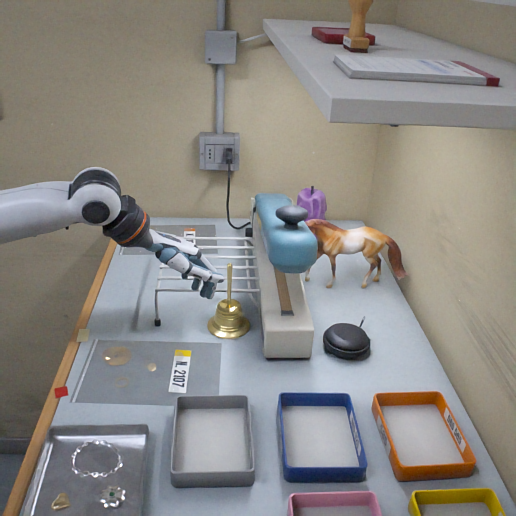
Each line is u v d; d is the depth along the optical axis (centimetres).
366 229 102.0
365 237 100.9
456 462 67.9
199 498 62.8
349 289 106.4
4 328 149.7
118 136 124.5
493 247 73.0
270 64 118.2
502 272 70.5
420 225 100.5
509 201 68.8
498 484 65.5
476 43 77.6
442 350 89.6
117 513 60.0
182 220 132.3
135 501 61.5
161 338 90.2
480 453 70.0
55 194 68.9
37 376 158.8
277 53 117.1
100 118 122.2
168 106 121.7
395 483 65.5
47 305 146.5
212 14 112.5
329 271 112.5
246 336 91.6
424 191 98.6
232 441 70.2
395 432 72.4
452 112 42.8
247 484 64.2
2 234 68.3
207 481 63.4
